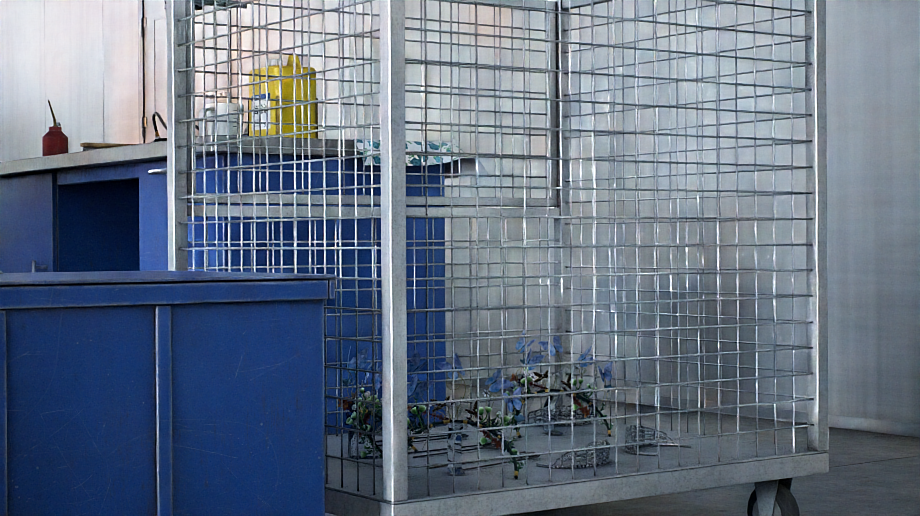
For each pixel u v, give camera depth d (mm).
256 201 3226
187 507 2295
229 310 2334
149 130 9200
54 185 4666
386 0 2489
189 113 3139
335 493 2625
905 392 4844
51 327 2177
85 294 2193
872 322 4945
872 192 4941
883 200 4906
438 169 4145
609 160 2761
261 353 2365
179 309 2288
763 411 5317
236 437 2341
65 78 10218
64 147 5040
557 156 3685
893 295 4878
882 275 4912
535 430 3423
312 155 3925
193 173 3078
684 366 5624
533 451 3079
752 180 5352
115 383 2231
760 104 5320
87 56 9926
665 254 5699
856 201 4992
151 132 9178
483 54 6574
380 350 4040
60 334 2184
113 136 9613
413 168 4099
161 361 2265
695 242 5575
